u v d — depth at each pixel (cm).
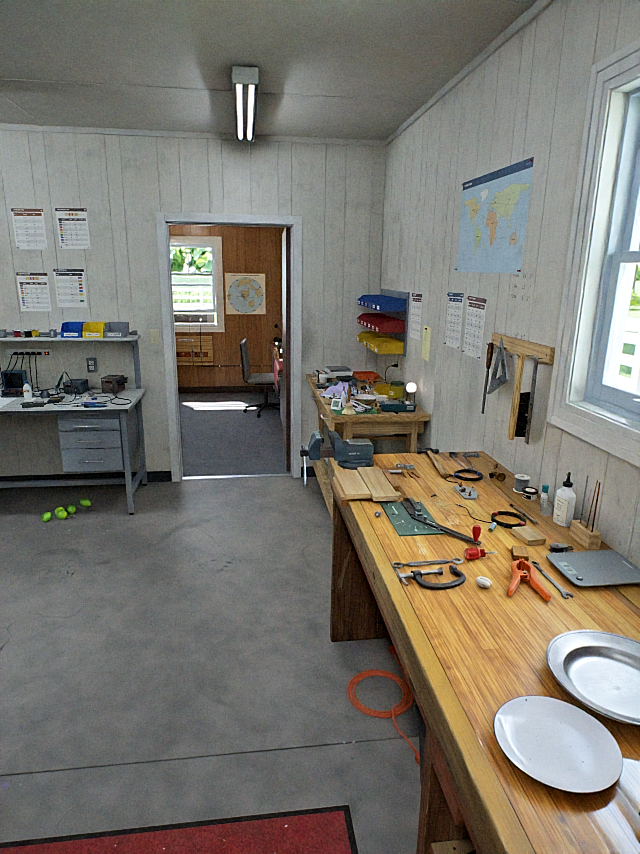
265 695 231.7
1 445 438.4
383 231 429.7
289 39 235.3
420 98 312.7
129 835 173.1
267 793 188.3
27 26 226.0
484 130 247.7
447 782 108.1
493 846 82.8
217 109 339.5
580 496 182.0
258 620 281.2
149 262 416.2
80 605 291.7
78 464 382.4
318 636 269.5
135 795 186.9
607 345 177.3
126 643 262.6
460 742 96.8
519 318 219.8
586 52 173.7
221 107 335.2
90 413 371.3
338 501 219.1
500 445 238.8
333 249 430.6
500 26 220.2
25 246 402.5
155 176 401.2
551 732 98.1
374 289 442.9
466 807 93.1
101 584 311.3
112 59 260.5
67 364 428.3
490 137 241.9
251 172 408.6
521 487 206.8
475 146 257.6
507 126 226.2
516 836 80.7
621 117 164.5
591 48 171.2
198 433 600.4
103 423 377.0
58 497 428.3
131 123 375.0
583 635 120.5
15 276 407.2
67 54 255.1
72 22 221.8
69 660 250.7
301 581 317.0
